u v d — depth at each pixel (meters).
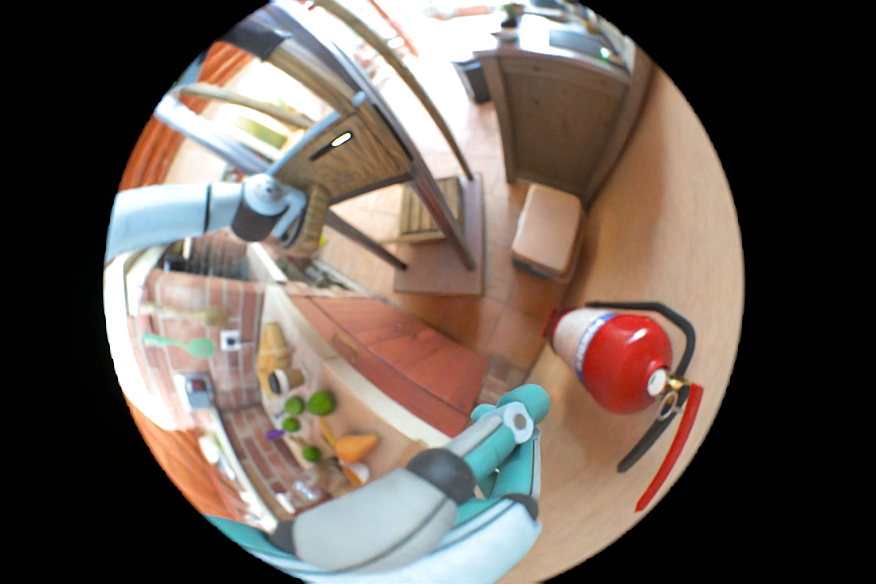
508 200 1.061
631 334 0.127
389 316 1.040
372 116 0.208
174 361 0.227
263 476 0.292
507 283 1.034
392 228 1.432
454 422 0.395
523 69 0.288
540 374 0.743
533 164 0.805
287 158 0.267
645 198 0.239
